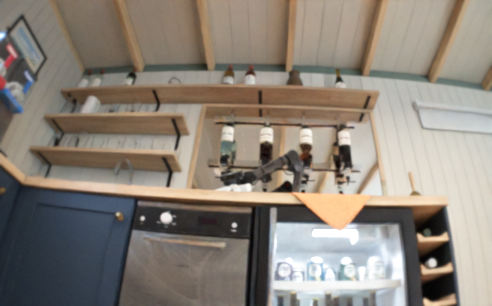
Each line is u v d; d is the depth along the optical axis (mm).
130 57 2437
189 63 2482
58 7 1985
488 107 2187
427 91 2269
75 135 2118
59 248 1097
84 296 999
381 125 2093
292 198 1175
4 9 1410
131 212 1181
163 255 1088
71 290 1008
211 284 1032
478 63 2177
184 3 2025
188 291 1018
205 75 2386
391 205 1150
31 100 1825
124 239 1117
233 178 1565
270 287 945
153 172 1937
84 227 1149
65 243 1110
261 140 1881
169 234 1131
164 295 1009
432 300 1125
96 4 1999
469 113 2127
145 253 1091
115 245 1103
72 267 1057
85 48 2344
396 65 2341
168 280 1039
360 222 1118
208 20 2107
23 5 1571
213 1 2009
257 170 1665
